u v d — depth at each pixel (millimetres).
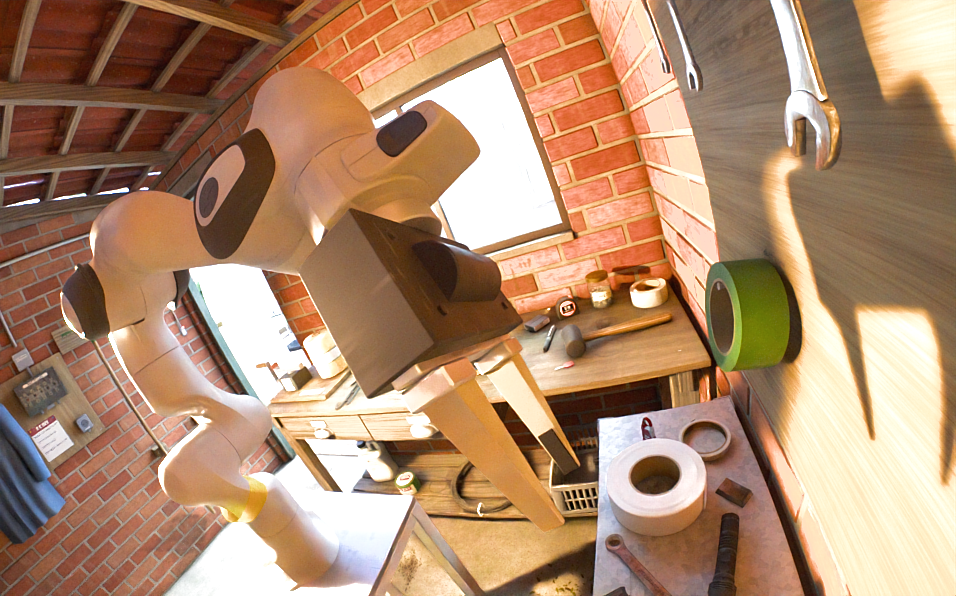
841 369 185
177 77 1273
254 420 593
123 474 1482
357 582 548
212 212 233
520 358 247
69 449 1254
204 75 1384
